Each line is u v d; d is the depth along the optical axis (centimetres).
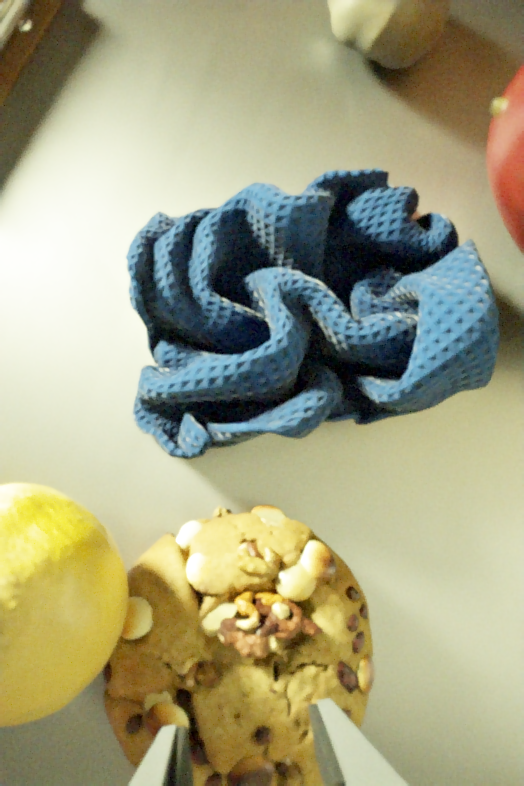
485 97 29.0
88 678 18.2
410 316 23.1
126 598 19.6
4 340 24.7
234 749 19.8
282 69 28.0
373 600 24.9
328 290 22.9
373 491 25.5
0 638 15.7
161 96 27.1
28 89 26.4
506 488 26.2
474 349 21.4
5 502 17.7
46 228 25.6
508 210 23.6
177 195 26.5
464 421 26.5
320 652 20.8
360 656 21.4
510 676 25.0
